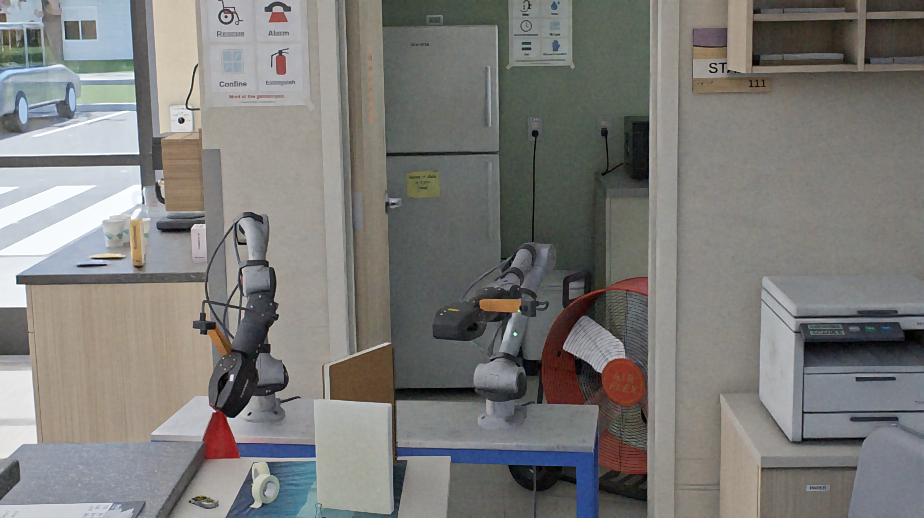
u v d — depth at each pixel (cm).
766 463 336.2
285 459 284.6
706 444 395.8
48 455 279.2
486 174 574.6
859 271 386.0
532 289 322.1
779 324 354.1
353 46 394.0
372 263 425.1
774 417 362.1
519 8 629.8
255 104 380.1
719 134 379.7
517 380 307.5
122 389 413.8
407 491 264.1
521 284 314.8
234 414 290.2
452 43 565.1
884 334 333.1
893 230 383.7
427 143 572.7
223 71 378.6
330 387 259.1
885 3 371.3
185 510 256.1
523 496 468.6
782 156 380.5
